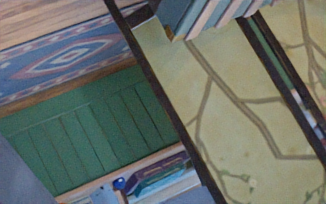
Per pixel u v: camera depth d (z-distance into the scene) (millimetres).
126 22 3014
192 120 2869
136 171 3961
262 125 2802
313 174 2717
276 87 2818
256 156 2781
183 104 2891
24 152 3788
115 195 3854
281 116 2793
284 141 2770
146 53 2972
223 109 2851
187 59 2928
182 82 2912
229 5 2333
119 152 3899
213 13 2345
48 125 3881
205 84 2889
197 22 2309
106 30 3500
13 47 3159
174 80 2921
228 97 2857
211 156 2820
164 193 4415
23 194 55
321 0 3024
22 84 3571
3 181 54
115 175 3820
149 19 2996
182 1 2249
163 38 2970
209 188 2787
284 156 2757
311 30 2946
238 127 2822
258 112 2817
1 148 56
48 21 3119
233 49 2894
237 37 2902
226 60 2891
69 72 3739
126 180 4058
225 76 2878
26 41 3179
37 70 3511
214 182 2788
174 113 2884
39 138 3839
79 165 3820
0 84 3438
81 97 3984
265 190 2745
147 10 3004
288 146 2762
